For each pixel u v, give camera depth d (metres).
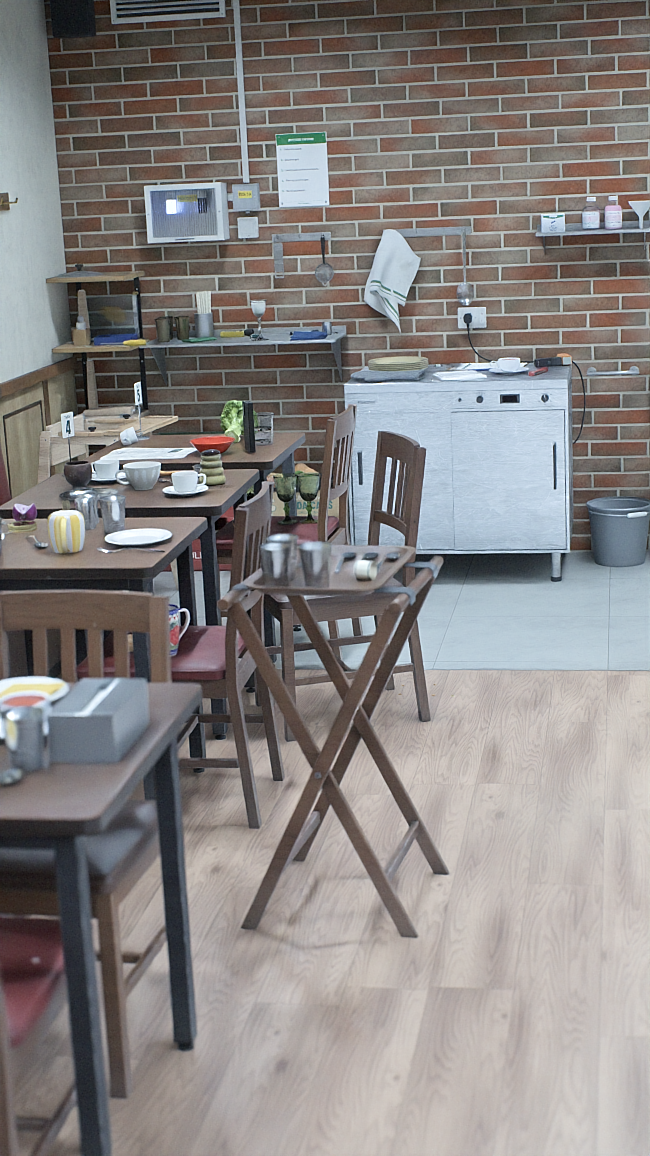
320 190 7.313
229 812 4.649
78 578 4.311
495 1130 3.066
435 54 7.103
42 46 7.298
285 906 4.040
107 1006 3.191
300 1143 3.054
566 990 3.568
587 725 5.220
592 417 7.362
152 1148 3.061
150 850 3.388
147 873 4.269
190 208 7.426
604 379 7.311
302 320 7.471
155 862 4.335
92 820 2.618
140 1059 3.371
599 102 7.041
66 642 3.549
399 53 7.127
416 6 7.069
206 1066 3.333
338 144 7.259
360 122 7.222
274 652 5.536
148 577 4.284
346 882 4.159
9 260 6.891
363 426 6.931
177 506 5.036
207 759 4.503
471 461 6.874
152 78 7.322
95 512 4.826
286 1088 3.239
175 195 7.423
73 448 6.942
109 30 7.304
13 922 2.942
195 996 3.619
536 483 6.851
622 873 4.135
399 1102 3.173
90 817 2.618
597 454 7.394
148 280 7.539
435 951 3.773
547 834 4.395
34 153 7.191
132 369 7.650
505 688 5.623
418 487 5.149
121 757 2.881
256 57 7.231
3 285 6.823
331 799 3.814
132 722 2.945
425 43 7.099
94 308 7.612
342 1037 3.419
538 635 6.228
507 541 6.929
